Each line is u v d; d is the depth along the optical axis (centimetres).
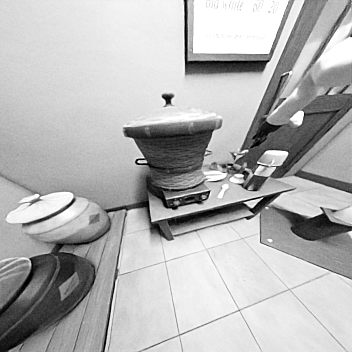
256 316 43.9
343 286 49.1
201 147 31.8
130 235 82.3
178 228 71.5
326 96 66.8
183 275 57.8
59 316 37.2
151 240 77.2
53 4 27.9
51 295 34.0
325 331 39.5
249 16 35.9
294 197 103.5
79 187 72.7
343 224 49.1
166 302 49.5
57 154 54.4
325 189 109.9
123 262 66.0
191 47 37.5
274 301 47.0
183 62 41.2
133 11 31.2
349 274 51.7
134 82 42.0
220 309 46.3
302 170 129.0
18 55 32.0
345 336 38.3
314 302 45.7
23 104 39.4
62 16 29.3
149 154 33.1
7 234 51.3
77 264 45.2
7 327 26.9
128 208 105.1
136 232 84.2
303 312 43.7
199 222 74.3
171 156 31.3
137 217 98.3
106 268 59.0
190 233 79.4
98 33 32.5
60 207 49.6
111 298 49.3
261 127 43.6
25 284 32.1
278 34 40.3
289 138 88.0
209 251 67.3
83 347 37.8
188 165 36.1
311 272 54.3
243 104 58.1
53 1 27.7
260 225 79.0
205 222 73.9
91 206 64.3
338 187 107.1
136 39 34.9
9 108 39.3
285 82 51.8
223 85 49.7
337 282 50.4
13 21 28.3
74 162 59.4
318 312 43.4
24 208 47.8
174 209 45.9
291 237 69.4
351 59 21.0
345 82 24.8
